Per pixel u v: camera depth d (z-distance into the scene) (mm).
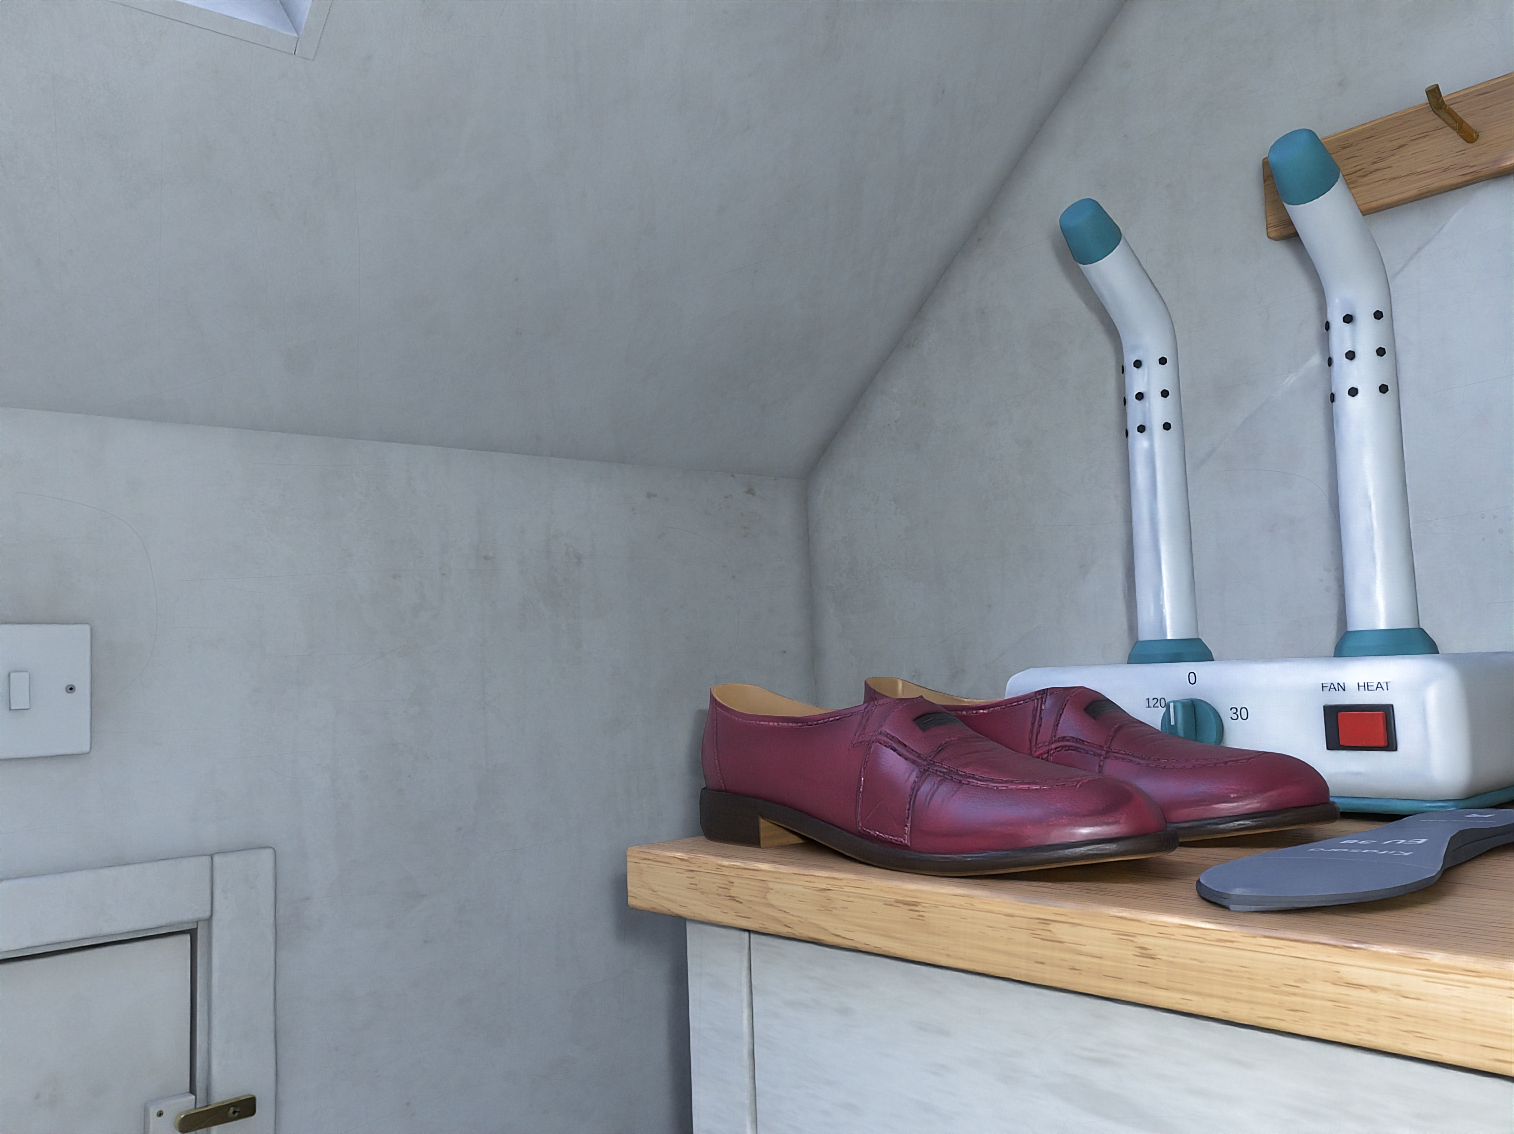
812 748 597
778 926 562
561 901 1116
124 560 914
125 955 896
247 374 942
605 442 1166
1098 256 773
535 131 907
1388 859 468
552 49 869
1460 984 358
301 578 993
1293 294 963
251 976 933
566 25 862
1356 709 634
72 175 787
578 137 926
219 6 764
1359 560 712
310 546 1000
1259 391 981
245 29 771
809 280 1138
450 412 1056
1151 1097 450
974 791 523
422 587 1057
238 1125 920
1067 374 1109
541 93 889
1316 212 693
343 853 997
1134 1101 454
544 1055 1094
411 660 1046
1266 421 976
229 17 762
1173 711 674
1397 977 370
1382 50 921
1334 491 937
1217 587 1002
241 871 935
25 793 864
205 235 852
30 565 877
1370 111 926
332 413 1002
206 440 957
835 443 1316
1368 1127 396
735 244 1068
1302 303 958
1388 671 628
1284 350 967
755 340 1161
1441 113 829
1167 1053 445
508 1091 1070
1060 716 642
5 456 873
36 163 773
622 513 1192
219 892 924
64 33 730
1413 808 620
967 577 1185
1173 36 1043
